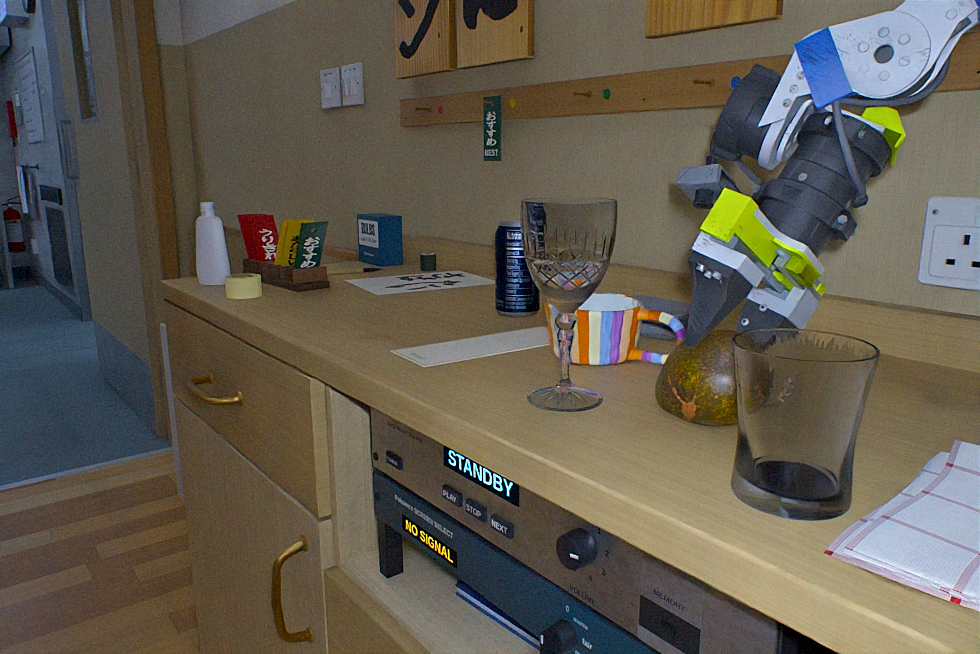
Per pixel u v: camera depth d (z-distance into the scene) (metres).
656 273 1.004
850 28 0.501
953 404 0.617
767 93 0.550
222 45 2.229
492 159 1.238
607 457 0.511
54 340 4.490
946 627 0.325
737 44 0.888
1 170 6.661
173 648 1.663
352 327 0.905
